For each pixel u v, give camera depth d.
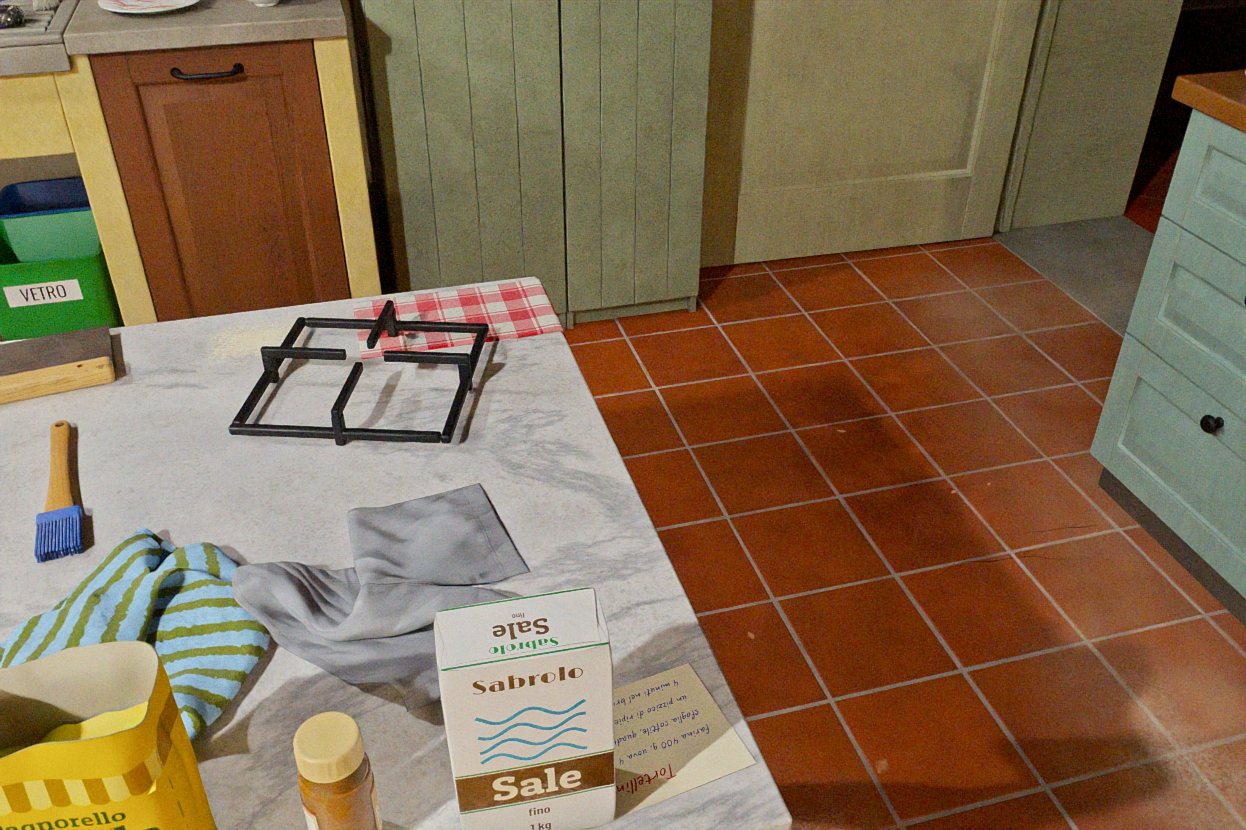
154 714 0.593
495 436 1.071
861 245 3.344
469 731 0.633
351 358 1.190
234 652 0.811
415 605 0.844
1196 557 2.151
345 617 0.851
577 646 0.618
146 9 2.203
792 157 3.129
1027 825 1.700
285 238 2.437
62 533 0.938
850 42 2.981
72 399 1.120
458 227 2.695
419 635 0.848
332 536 0.947
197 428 1.079
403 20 2.398
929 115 3.161
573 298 2.893
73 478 1.012
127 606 0.822
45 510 0.959
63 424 1.072
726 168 3.094
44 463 1.031
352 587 0.889
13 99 2.136
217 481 1.010
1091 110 3.343
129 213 2.319
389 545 0.921
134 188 2.289
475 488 1.000
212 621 0.829
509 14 2.453
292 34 2.183
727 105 2.991
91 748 0.554
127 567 0.873
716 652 1.995
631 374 2.776
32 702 0.623
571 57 2.544
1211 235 1.935
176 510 0.975
